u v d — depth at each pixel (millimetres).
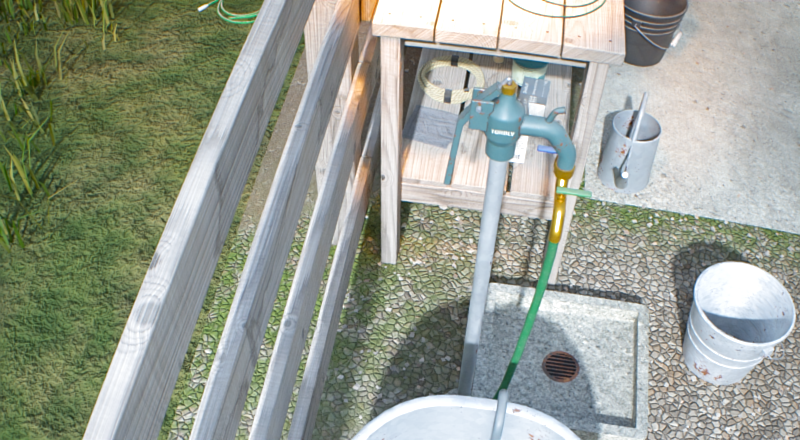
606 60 1800
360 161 2353
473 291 1860
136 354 895
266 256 1363
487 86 2527
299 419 1954
